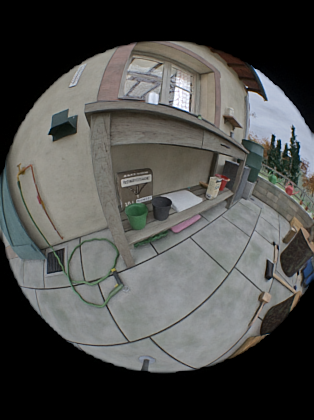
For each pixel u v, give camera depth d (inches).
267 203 63.85
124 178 24.17
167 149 34.12
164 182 41.37
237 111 41.67
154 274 23.85
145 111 8.94
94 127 7.22
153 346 6.49
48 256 17.65
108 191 12.32
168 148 34.11
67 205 22.77
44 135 8.09
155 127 11.50
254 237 34.31
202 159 47.12
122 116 8.47
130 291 19.01
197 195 40.42
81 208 26.44
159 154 33.56
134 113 8.95
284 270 14.64
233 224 42.14
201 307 15.79
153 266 25.85
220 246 31.96
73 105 9.27
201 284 21.34
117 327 9.82
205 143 17.87
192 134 15.23
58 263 17.97
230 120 39.84
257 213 50.88
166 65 14.82
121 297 17.15
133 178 25.60
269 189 59.26
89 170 23.13
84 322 7.15
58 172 16.95
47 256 17.38
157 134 12.27
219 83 21.64
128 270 23.89
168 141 13.77
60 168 16.93
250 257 26.36
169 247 31.73
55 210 20.21
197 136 16.02
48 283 10.05
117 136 9.67
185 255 29.35
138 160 30.61
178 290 20.26
